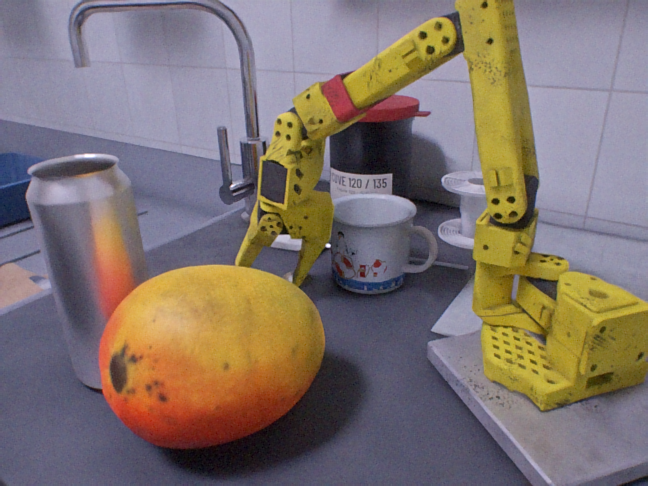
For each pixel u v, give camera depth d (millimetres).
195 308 293
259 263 587
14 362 430
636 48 549
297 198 437
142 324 291
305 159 428
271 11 801
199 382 283
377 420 360
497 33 308
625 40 552
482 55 317
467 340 411
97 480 319
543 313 347
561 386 333
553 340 345
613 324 309
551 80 608
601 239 616
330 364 418
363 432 350
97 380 383
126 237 355
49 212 327
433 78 690
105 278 352
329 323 472
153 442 304
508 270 373
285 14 789
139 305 300
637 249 590
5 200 1011
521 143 361
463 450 334
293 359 311
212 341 286
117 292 360
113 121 1148
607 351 318
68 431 358
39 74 1257
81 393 393
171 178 1097
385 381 397
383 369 410
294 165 413
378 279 503
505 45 313
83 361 378
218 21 870
